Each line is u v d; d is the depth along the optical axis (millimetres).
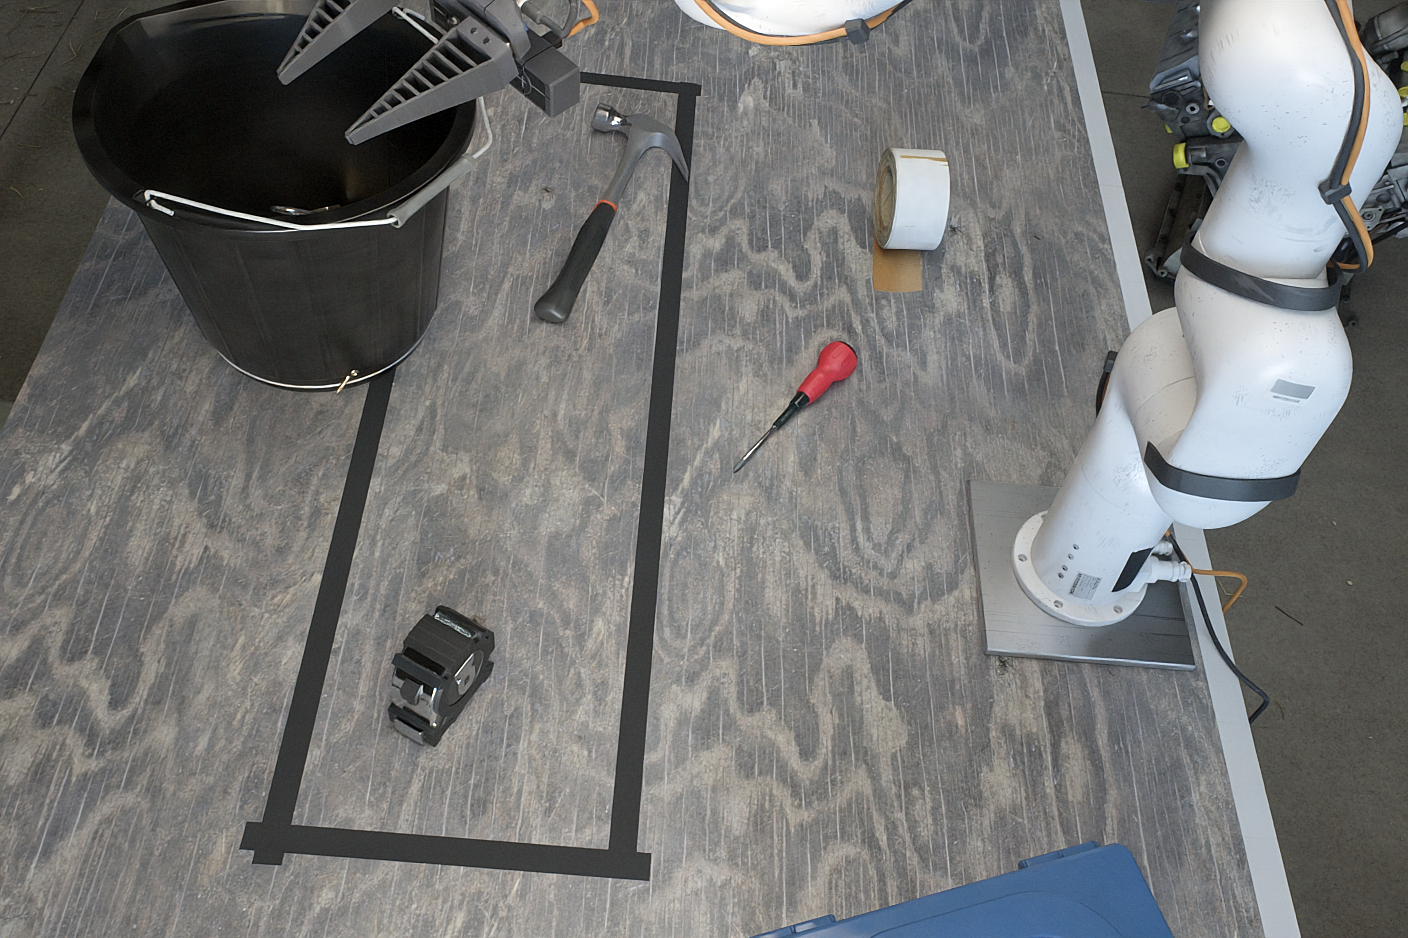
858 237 1495
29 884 982
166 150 1239
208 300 1171
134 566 1152
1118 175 1609
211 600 1138
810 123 1611
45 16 2896
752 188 1528
